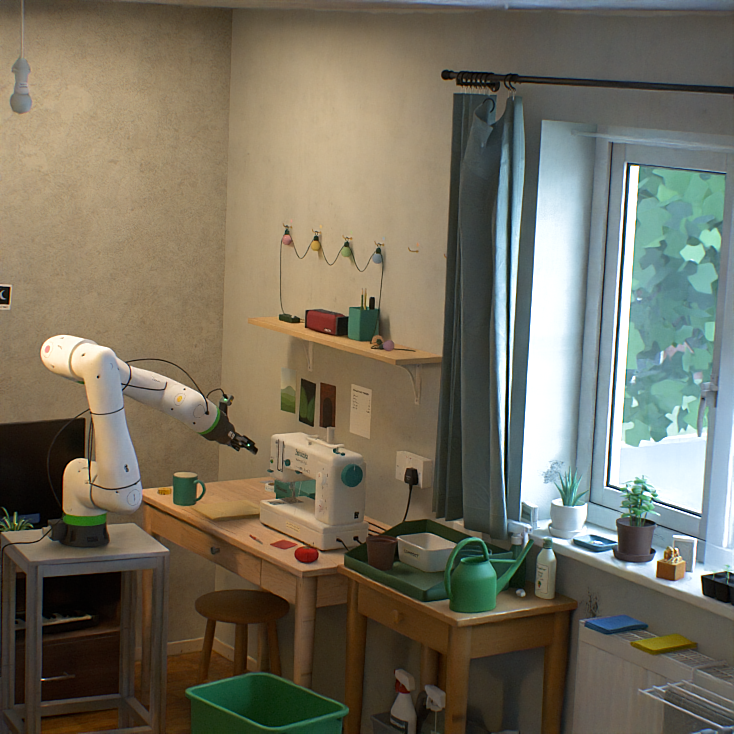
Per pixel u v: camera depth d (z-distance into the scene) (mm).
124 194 6635
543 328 5436
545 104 5297
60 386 6619
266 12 6554
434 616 5127
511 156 5228
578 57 5167
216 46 6740
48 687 6279
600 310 5470
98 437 5608
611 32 5047
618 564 5086
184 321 6846
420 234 5844
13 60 6334
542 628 5254
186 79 6696
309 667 5593
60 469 6435
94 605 6630
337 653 6387
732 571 4921
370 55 6024
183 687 6687
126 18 6533
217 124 6792
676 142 5018
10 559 5921
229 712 4994
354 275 6172
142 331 6760
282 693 5268
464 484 5447
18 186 6415
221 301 6916
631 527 5096
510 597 5272
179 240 6783
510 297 5276
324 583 5581
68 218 6534
